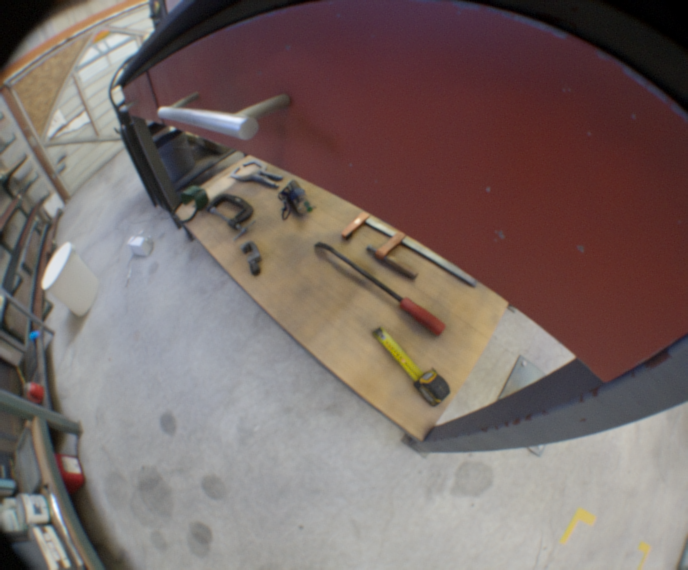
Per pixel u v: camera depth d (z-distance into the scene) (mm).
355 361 648
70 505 257
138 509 502
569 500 558
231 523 564
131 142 593
